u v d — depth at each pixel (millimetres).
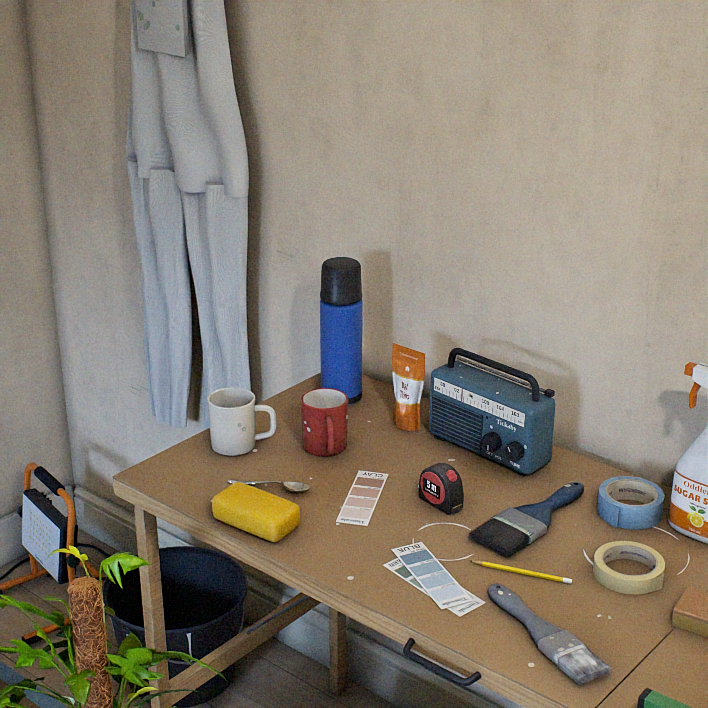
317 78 2250
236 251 2451
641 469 2064
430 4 2037
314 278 2423
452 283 2200
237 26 2338
